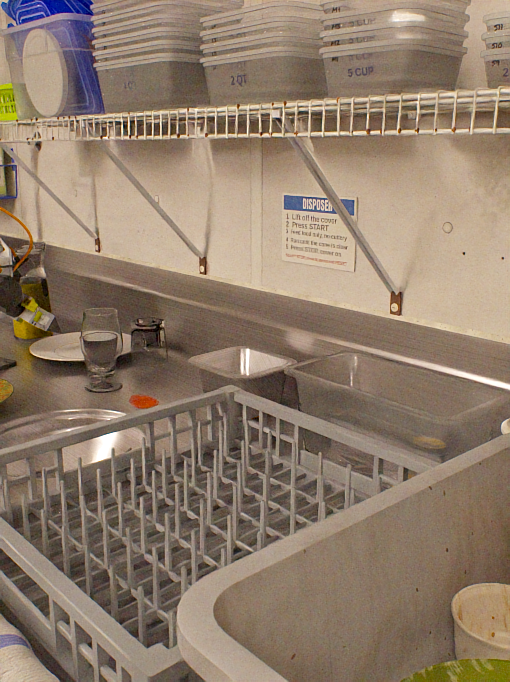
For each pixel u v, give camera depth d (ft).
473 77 3.662
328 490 3.519
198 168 5.492
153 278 6.018
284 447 4.025
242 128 5.041
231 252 5.361
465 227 3.841
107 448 4.513
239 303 5.166
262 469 3.749
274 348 4.845
